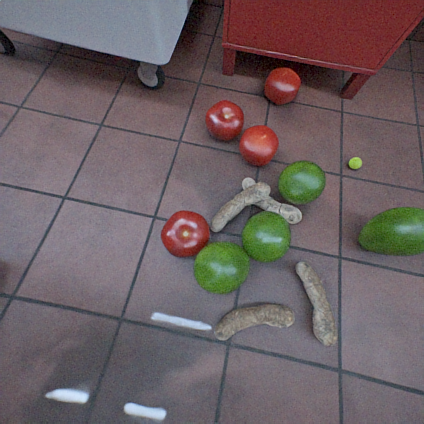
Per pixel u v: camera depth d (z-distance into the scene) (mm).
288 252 409
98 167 450
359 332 368
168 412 319
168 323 358
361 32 415
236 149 482
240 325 335
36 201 418
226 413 322
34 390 322
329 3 386
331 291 389
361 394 339
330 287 391
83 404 318
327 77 574
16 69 526
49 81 520
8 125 472
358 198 456
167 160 464
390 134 518
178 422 316
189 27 613
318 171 356
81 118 489
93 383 326
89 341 344
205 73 557
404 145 509
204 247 330
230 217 398
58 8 363
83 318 355
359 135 513
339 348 358
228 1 411
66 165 448
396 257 416
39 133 470
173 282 380
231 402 327
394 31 405
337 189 461
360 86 514
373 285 396
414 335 372
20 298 361
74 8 356
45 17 382
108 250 393
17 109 488
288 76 481
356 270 404
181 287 378
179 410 320
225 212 394
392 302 388
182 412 320
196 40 597
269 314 338
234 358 346
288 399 332
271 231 319
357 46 436
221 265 292
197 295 375
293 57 478
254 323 338
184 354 344
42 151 456
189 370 337
